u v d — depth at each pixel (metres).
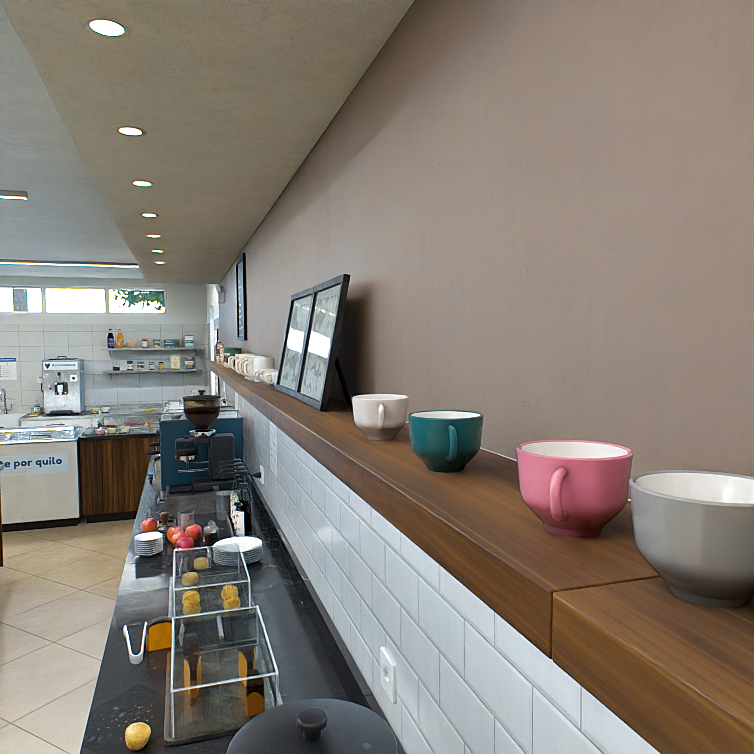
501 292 0.851
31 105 2.407
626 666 0.329
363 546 1.535
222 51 1.315
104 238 5.466
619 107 0.619
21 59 2.019
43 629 4.074
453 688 1.039
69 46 1.290
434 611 1.109
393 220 1.264
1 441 6.118
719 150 0.507
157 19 1.184
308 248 2.078
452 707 1.045
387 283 1.310
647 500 0.374
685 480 0.428
